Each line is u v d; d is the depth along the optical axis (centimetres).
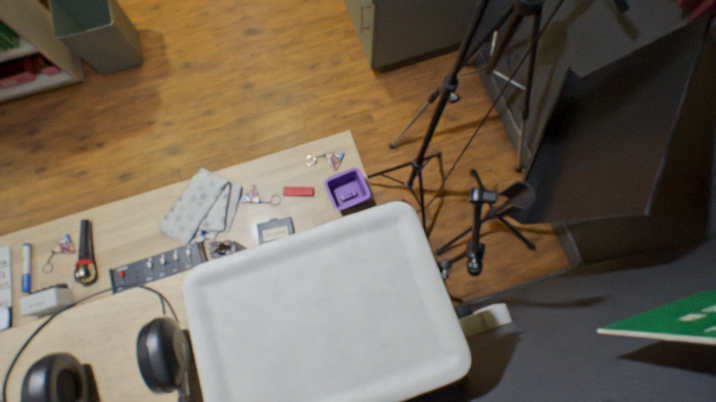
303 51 220.3
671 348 38.2
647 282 78.8
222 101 212.2
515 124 197.1
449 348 40.9
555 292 113.9
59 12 196.1
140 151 204.7
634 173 81.2
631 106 92.2
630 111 91.6
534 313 88.4
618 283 90.3
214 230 117.4
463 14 190.2
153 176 201.0
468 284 186.2
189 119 209.5
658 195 128.9
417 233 43.8
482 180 199.8
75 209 196.6
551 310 84.6
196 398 49.5
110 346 51.2
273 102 212.0
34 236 118.0
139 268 110.4
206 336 41.0
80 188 199.5
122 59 210.0
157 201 120.7
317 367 40.6
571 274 154.0
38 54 205.2
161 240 117.5
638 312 56.8
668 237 130.4
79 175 201.3
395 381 40.0
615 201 81.8
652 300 61.4
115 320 52.0
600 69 110.9
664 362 35.4
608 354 42.8
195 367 50.5
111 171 201.8
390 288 42.6
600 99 103.8
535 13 124.8
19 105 211.9
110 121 209.3
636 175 80.5
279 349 41.0
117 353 51.0
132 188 199.4
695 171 114.1
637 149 83.8
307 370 40.5
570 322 65.8
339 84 214.8
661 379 32.1
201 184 118.5
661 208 129.4
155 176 201.0
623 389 32.6
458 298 184.5
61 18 196.1
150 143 205.9
